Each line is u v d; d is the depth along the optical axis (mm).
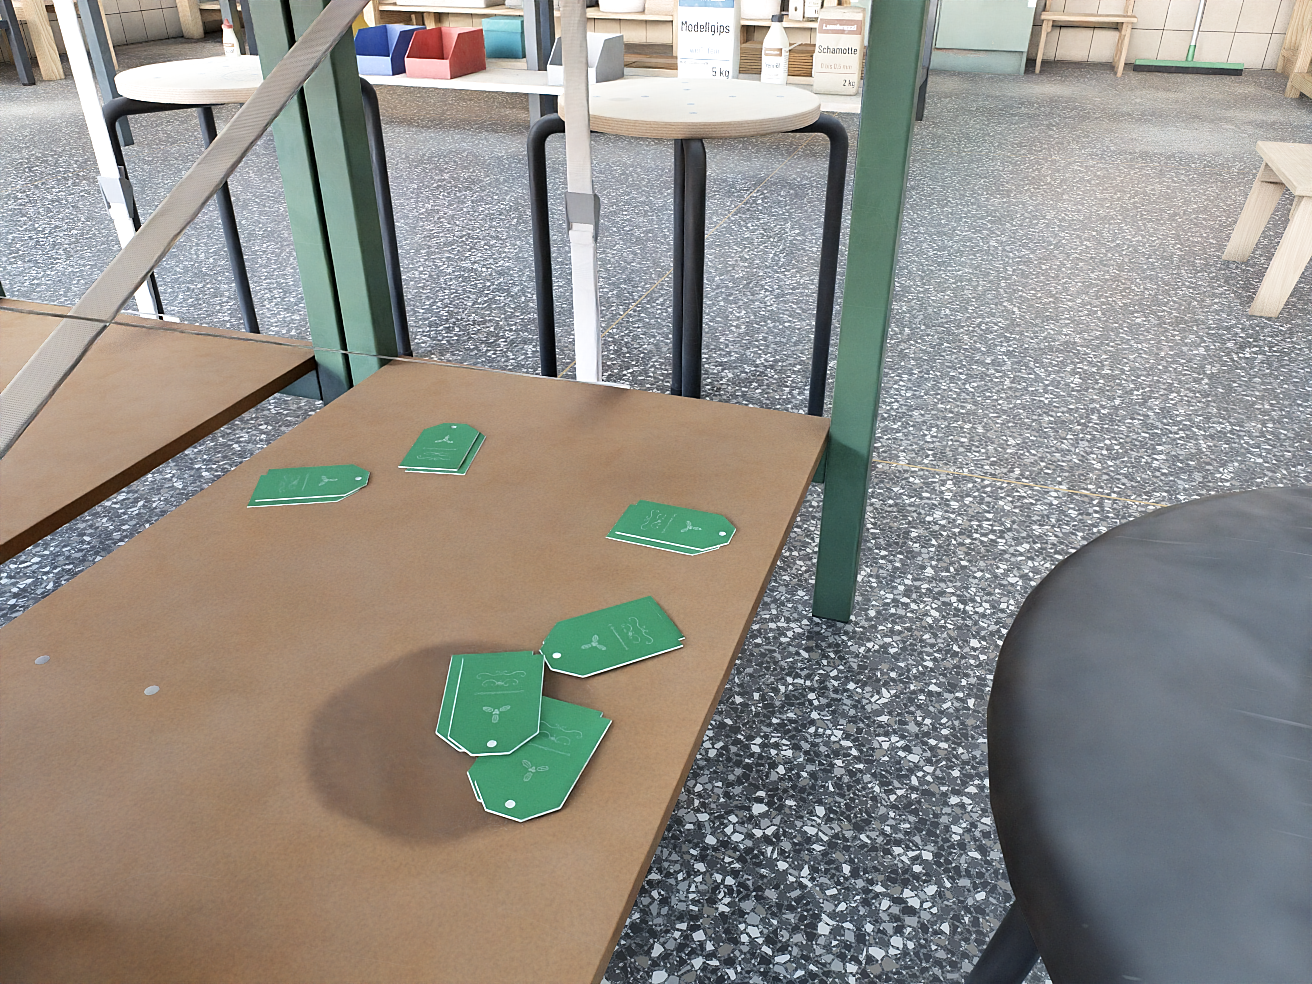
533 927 483
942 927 726
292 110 955
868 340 877
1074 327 1769
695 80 1237
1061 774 237
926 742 888
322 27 565
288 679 637
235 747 586
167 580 730
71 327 443
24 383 426
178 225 476
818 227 2320
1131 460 1343
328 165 971
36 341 1131
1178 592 296
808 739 890
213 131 1465
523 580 732
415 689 629
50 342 439
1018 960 467
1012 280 1992
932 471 1315
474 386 1028
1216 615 286
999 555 1145
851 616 1045
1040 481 1293
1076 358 1647
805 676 963
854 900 746
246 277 1580
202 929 481
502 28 3337
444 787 559
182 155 2972
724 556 760
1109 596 297
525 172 2793
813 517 1215
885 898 748
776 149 3069
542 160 1156
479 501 829
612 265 2069
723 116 1024
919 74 783
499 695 620
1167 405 1492
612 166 2861
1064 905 211
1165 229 2313
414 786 560
